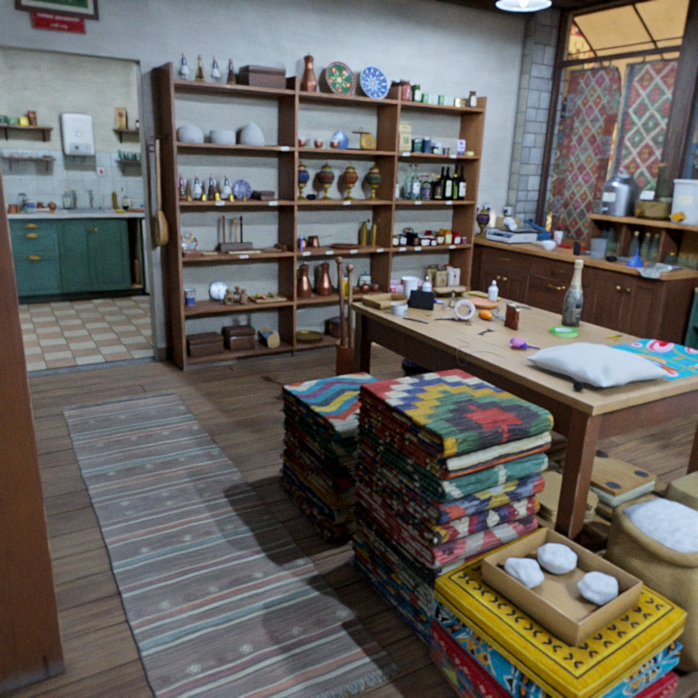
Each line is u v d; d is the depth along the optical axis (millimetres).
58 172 6493
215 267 4692
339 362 3689
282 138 4599
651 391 2170
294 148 4435
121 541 2503
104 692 1808
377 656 1972
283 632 2057
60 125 6388
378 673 1913
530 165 5843
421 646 2025
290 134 4474
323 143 4857
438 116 5323
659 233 4649
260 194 4459
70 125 6228
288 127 4489
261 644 2003
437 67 5192
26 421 1618
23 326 5458
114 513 2694
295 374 4513
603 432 2169
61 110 6356
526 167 5825
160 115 4199
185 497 2840
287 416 2804
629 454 3449
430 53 5122
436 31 5094
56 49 3806
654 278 4122
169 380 4303
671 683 1726
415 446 1942
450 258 5792
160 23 4056
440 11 5062
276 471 3114
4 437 1601
